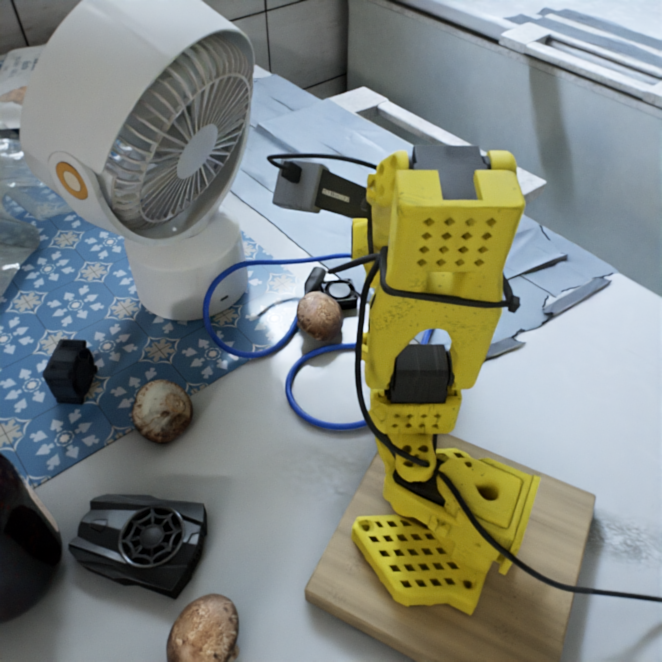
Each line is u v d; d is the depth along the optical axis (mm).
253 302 573
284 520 423
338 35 1438
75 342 482
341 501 433
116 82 376
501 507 333
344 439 469
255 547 409
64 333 544
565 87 1051
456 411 347
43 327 549
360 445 465
